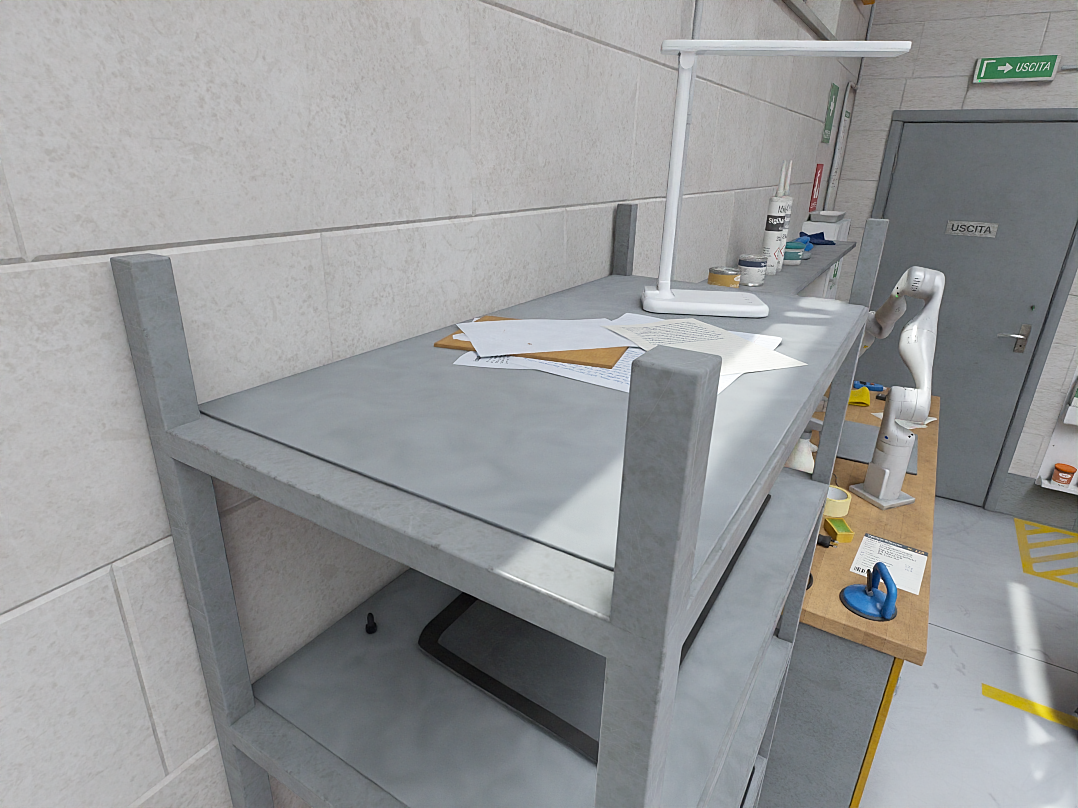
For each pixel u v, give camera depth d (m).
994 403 3.403
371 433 0.490
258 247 0.569
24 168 0.413
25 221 0.420
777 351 0.731
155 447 0.512
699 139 1.475
